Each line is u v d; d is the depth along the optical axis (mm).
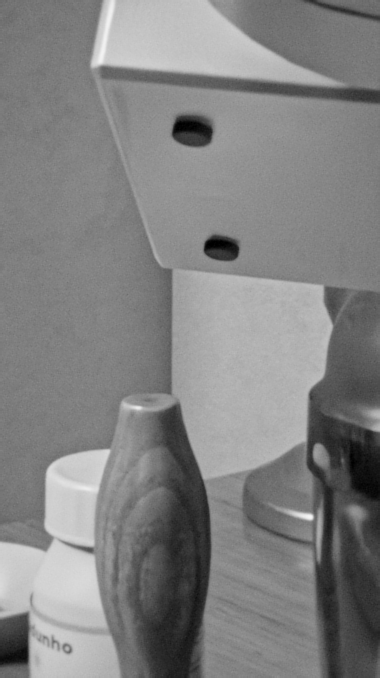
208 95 274
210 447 1139
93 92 1087
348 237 316
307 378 1064
